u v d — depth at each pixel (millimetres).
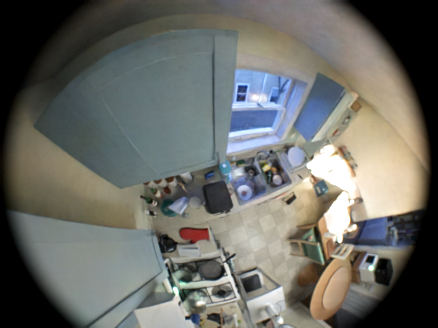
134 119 288
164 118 341
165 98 275
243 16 142
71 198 190
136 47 103
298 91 667
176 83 243
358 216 756
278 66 417
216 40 142
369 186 597
